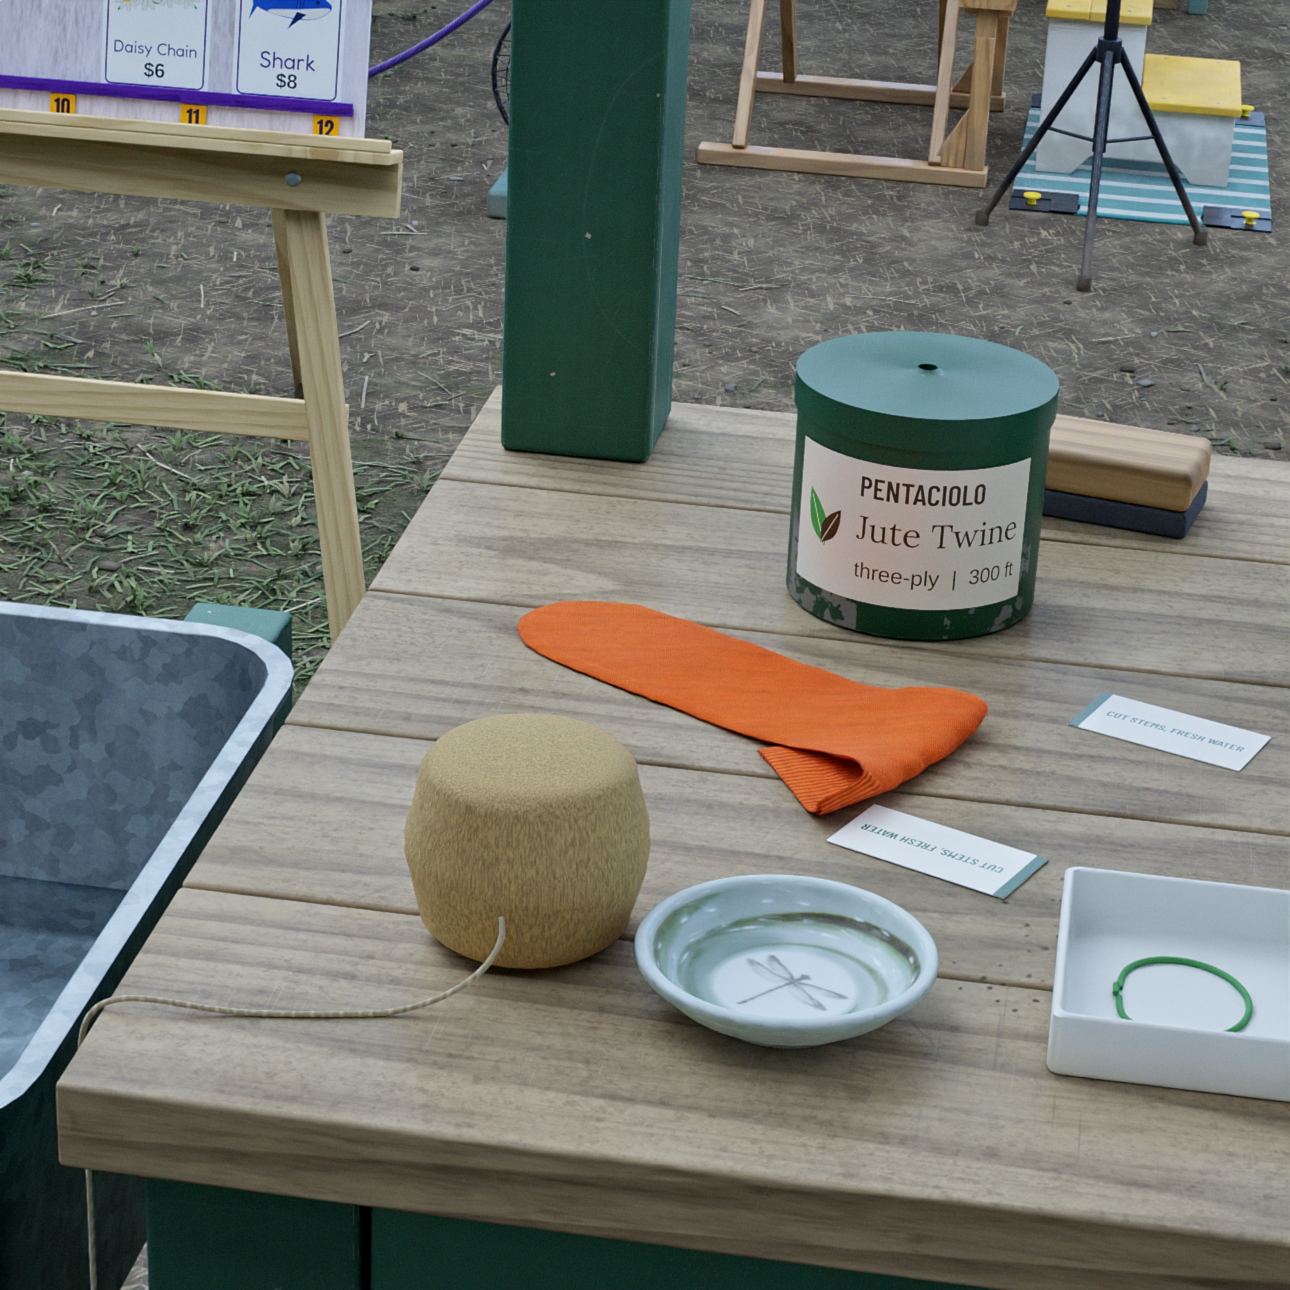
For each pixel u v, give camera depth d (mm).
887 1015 962
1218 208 5098
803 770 1156
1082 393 4262
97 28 3080
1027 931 1059
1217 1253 904
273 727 1535
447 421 4056
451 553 1336
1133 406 4223
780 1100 956
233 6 3055
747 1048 983
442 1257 974
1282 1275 903
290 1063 963
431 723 1185
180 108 3084
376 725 1181
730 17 6206
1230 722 1216
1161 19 6362
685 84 1427
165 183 3090
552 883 992
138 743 1517
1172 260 4842
